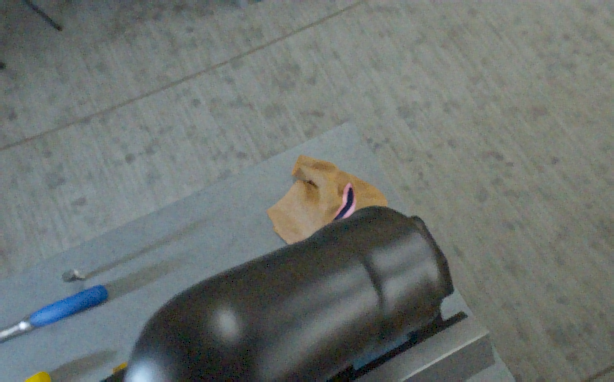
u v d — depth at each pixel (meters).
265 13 1.875
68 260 0.692
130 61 1.800
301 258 0.249
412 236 0.282
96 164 1.657
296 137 1.688
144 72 1.784
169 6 1.886
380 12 1.871
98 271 0.686
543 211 1.584
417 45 1.816
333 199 0.639
